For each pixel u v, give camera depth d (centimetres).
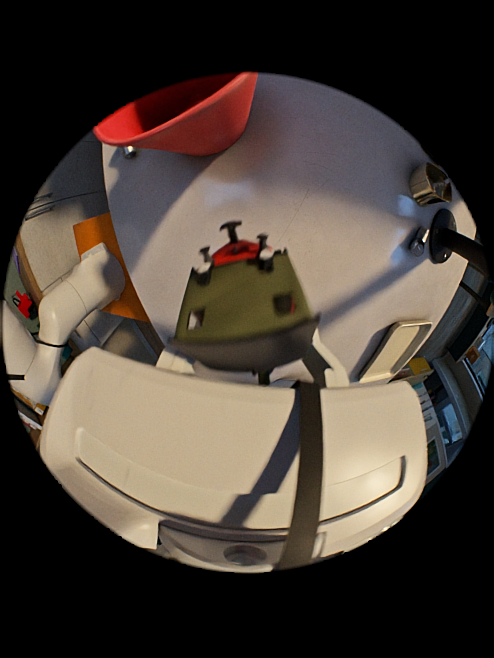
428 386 193.9
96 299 23.9
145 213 12.3
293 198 11.2
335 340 23.1
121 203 10.9
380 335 21.4
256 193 11.3
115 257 27.1
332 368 6.7
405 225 9.4
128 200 10.9
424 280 12.8
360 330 21.1
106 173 7.4
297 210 11.9
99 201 53.0
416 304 15.8
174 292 19.7
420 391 130.7
